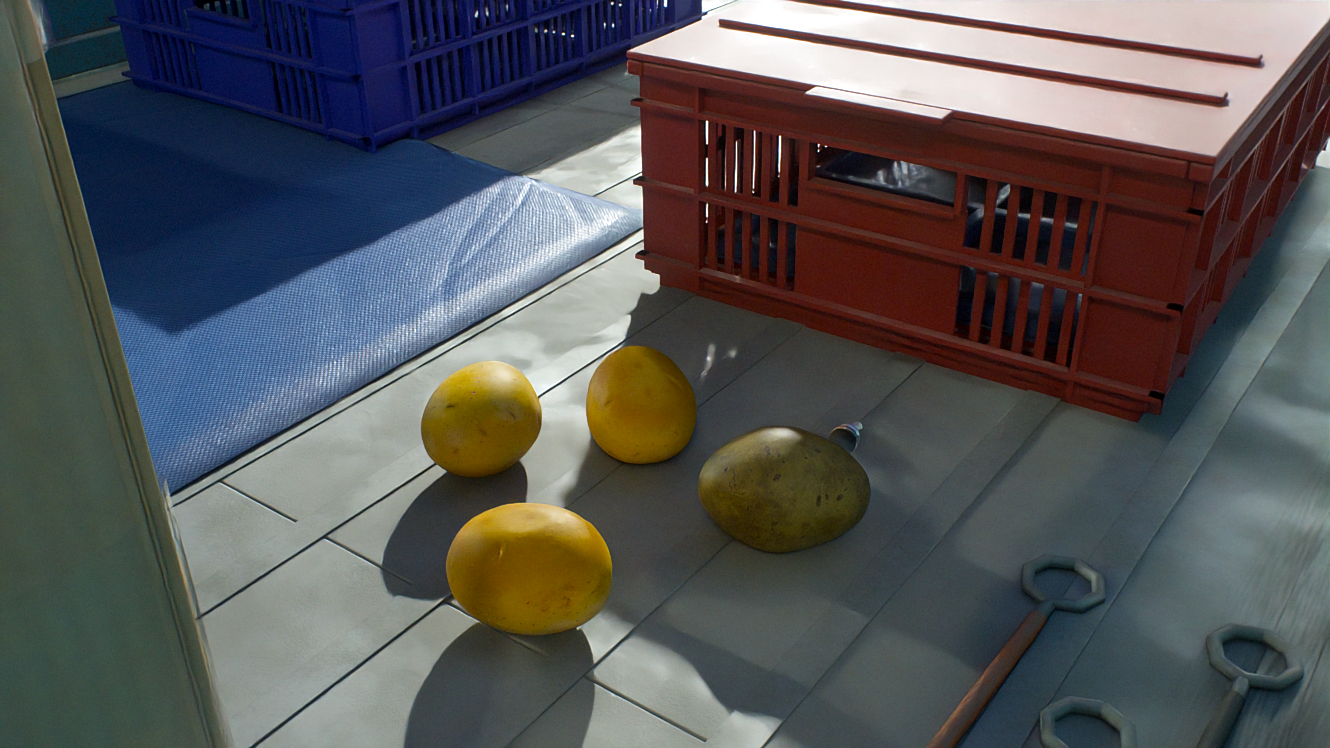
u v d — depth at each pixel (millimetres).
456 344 945
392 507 769
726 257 972
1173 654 648
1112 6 1017
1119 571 703
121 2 1424
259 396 879
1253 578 699
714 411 859
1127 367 820
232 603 694
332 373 904
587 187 1213
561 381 895
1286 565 708
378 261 1069
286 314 988
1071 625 666
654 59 918
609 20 1525
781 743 600
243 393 882
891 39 944
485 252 1083
